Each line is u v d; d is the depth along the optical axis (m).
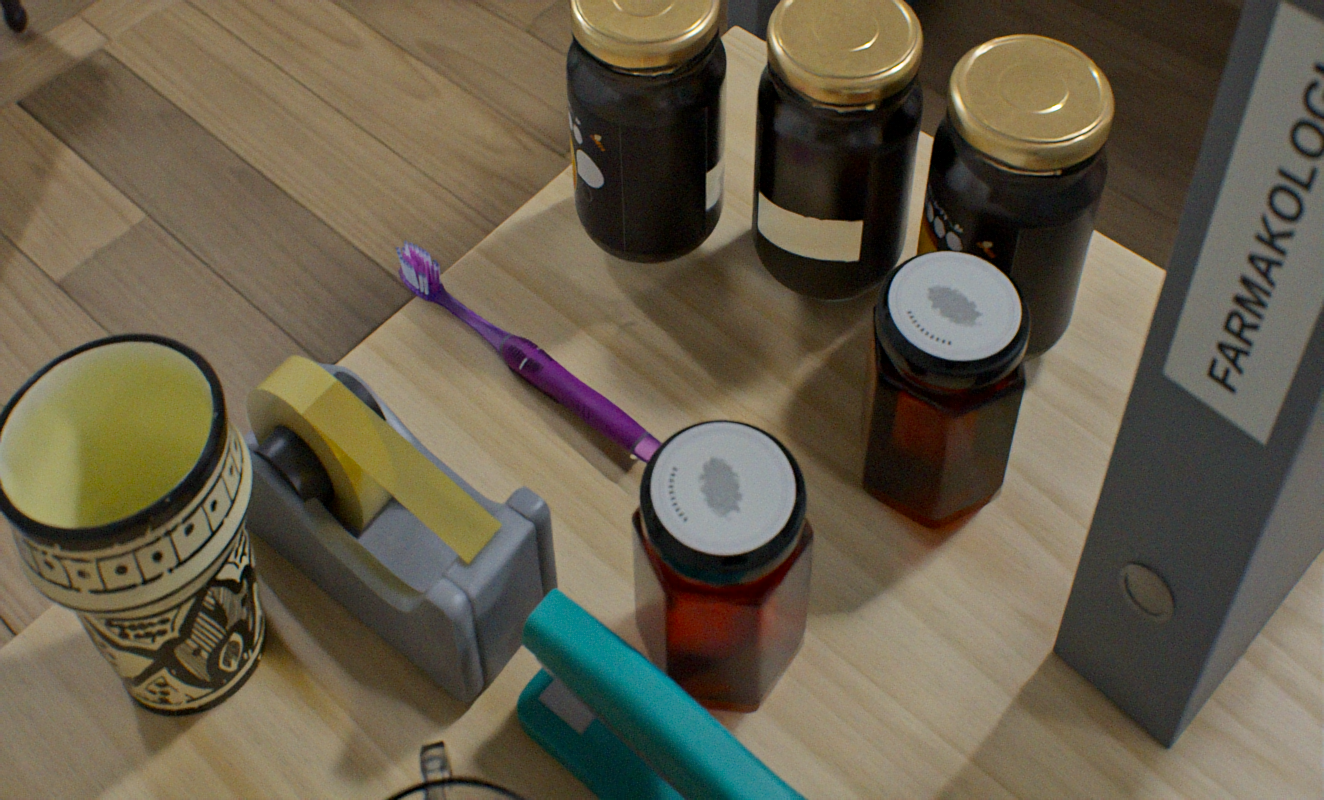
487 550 0.525
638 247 0.666
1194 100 1.928
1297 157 0.374
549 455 0.622
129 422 0.526
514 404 0.640
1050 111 0.569
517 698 0.551
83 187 1.859
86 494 0.527
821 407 0.636
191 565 0.484
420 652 0.545
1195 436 0.448
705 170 0.650
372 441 0.554
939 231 0.607
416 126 1.921
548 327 0.667
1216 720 0.541
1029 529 0.595
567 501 0.607
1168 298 0.430
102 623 0.501
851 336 0.661
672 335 0.663
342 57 2.013
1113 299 0.672
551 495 0.609
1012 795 0.524
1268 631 0.564
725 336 0.662
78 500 0.523
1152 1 2.061
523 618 0.554
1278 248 0.391
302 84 1.980
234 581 0.521
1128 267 0.685
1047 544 0.590
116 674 0.561
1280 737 0.536
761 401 0.638
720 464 0.509
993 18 2.043
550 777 0.531
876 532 0.595
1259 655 0.558
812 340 0.660
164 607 0.498
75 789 0.532
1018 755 0.534
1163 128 1.895
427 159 1.881
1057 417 0.630
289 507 0.553
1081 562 0.520
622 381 0.647
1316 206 0.376
